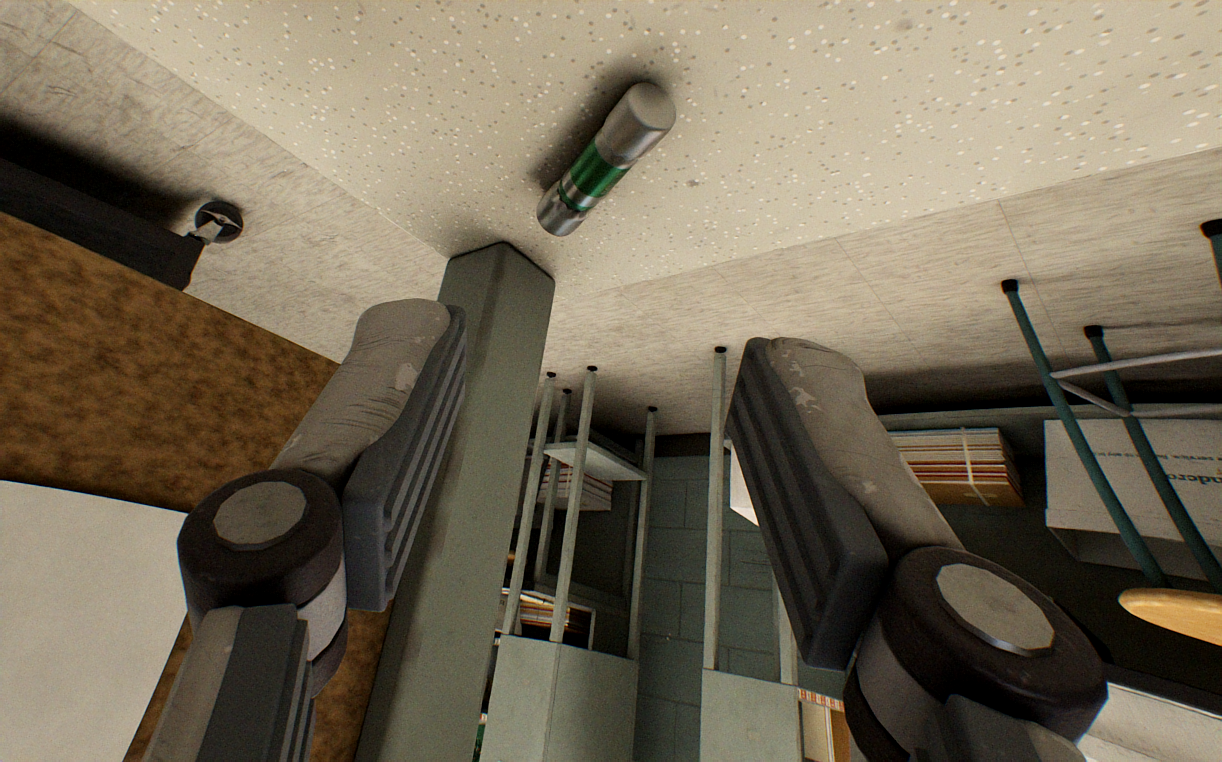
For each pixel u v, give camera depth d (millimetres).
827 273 1728
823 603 62
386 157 197
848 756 1807
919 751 52
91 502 132
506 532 199
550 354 2482
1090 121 149
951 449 2070
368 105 179
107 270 142
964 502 2158
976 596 54
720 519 1954
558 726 2031
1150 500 1746
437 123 180
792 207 187
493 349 209
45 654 125
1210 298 1602
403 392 72
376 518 60
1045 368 1525
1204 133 150
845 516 62
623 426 3073
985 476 1991
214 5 158
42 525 126
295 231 1983
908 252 1601
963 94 147
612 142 158
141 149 1746
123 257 1861
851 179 174
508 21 148
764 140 166
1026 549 2113
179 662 140
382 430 66
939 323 1854
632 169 183
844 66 144
